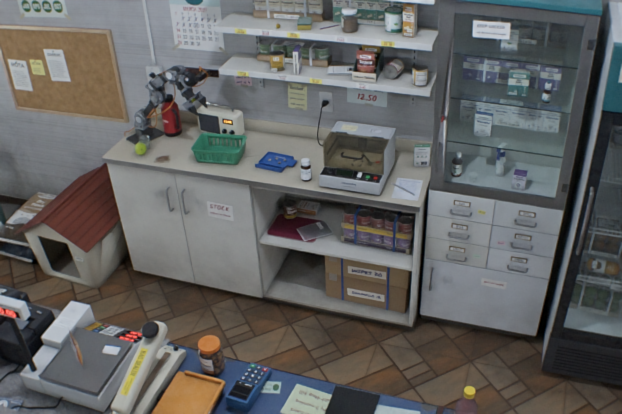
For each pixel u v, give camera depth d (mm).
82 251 3872
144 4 3520
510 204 3092
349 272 3641
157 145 3670
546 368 3326
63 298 4022
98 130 4178
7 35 3955
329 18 3222
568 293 3016
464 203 3171
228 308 3906
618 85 2397
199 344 2261
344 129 3297
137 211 3774
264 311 3874
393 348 3599
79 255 3911
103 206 4071
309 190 3254
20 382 2299
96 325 2438
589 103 3045
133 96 3926
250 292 3847
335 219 3742
